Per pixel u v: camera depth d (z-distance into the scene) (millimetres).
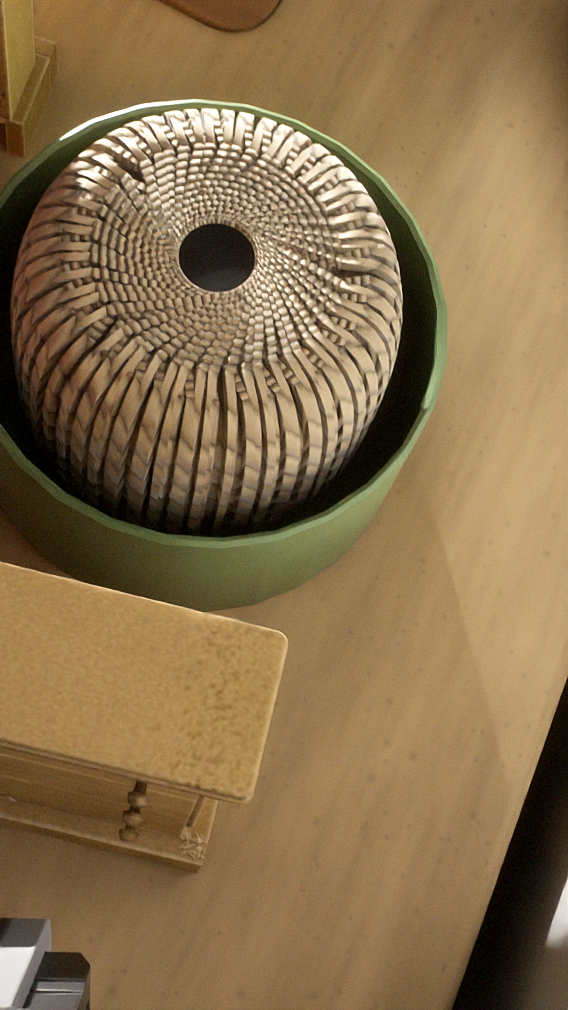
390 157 405
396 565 373
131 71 403
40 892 342
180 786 239
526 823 426
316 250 310
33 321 307
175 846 334
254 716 241
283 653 245
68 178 311
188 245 308
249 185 313
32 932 235
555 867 375
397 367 377
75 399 306
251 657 244
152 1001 338
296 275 308
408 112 409
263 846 350
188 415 300
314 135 346
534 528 380
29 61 378
